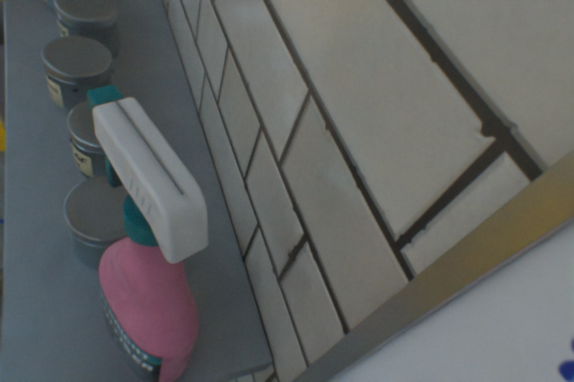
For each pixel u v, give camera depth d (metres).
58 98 0.534
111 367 0.391
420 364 0.204
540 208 0.136
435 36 0.189
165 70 0.650
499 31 0.161
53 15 0.658
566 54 0.141
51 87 0.528
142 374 0.361
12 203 0.461
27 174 0.486
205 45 0.539
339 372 0.273
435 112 0.194
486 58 0.167
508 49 0.158
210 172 0.554
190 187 0.204
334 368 0.278
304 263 0.340
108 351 0.398
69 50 0.525
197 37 0.571
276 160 0.369
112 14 0.587
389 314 0.215
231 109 0.472
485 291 0.164
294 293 0.367
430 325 0.194
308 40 0.293
